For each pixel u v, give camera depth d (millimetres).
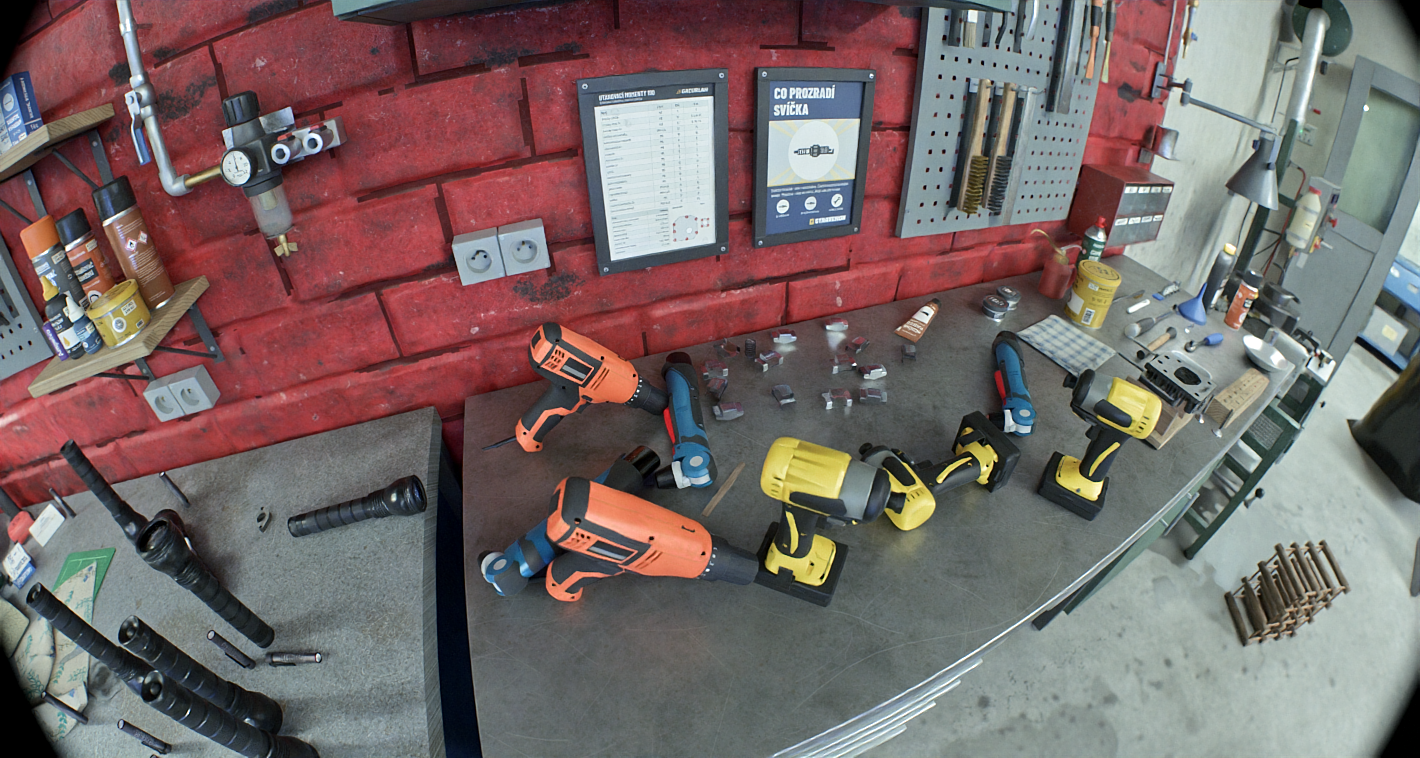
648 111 707
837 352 954
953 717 1106
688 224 840
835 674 478
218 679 314
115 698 304
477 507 661
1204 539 1304
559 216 765
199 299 573
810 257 988
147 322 429
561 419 741
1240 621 1093
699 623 534
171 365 595
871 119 832
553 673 478
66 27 251
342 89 528
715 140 764
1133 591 1322
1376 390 2010
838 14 722
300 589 520
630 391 748
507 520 645
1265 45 1153
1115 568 1079
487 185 695
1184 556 1385
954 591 548
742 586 572
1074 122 995
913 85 844
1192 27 892
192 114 437
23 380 423
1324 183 953
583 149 704
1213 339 954
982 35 790
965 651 484
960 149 928
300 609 497
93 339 376
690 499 681
